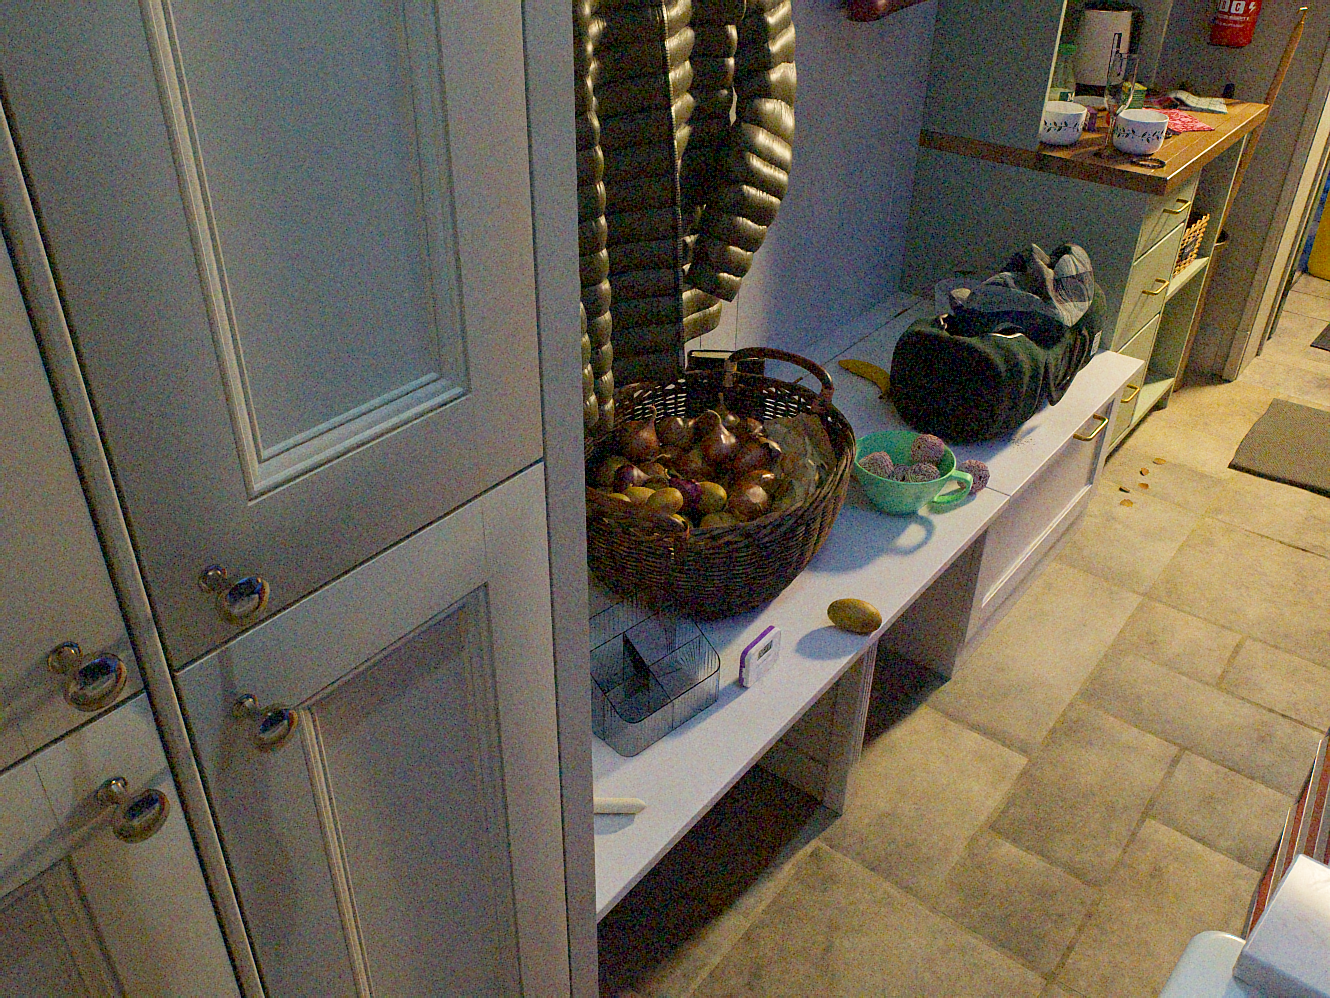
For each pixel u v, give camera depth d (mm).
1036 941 1907
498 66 719
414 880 983
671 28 1729
